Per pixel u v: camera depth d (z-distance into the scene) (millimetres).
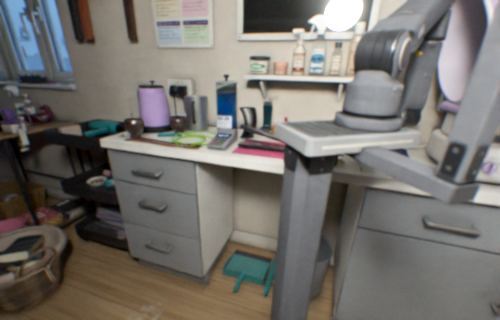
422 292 845
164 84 1359
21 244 1168
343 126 485
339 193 1268
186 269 1216
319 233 534
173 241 1168
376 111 449
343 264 991
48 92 1672
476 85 266
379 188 758
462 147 283
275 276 640
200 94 1311
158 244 1213
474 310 808
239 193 1473
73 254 1474
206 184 1089
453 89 811
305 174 463
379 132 452
